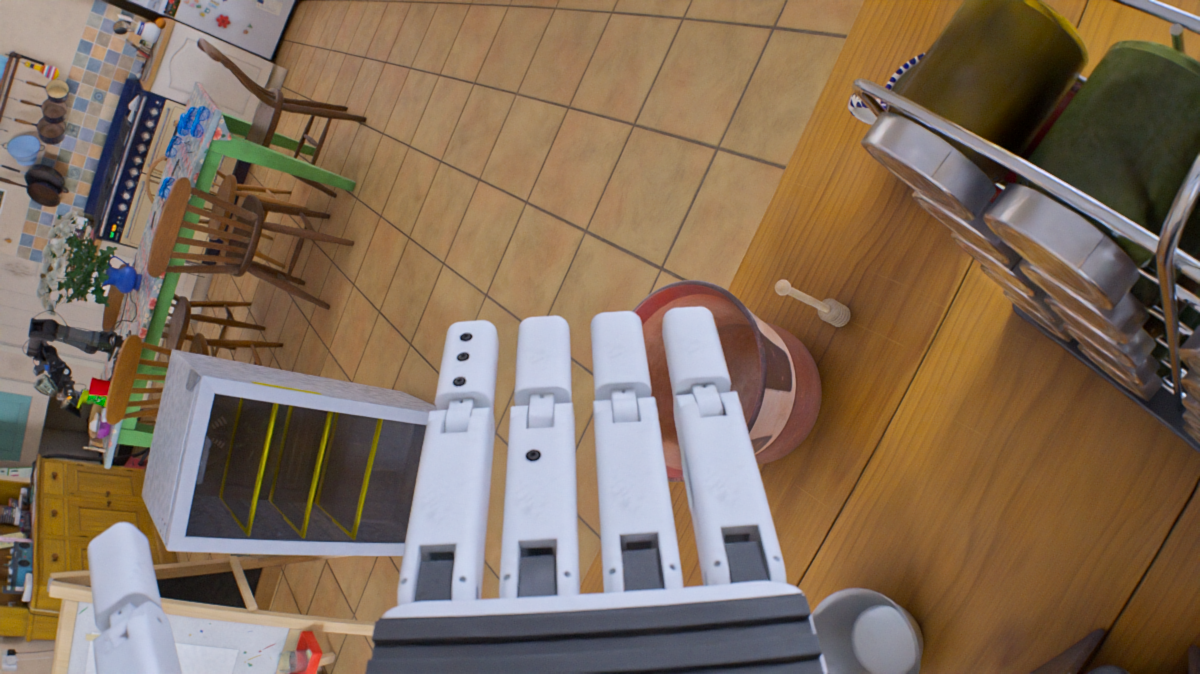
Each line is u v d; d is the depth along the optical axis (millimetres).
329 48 4201
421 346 2573
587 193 2069
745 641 104
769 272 665
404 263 2807
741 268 689
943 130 225
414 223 2819
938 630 488
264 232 4309
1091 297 218
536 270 2168
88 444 6296
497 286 2301
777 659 102
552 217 2166
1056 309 316
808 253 638
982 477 491
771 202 679
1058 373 466
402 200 2943
